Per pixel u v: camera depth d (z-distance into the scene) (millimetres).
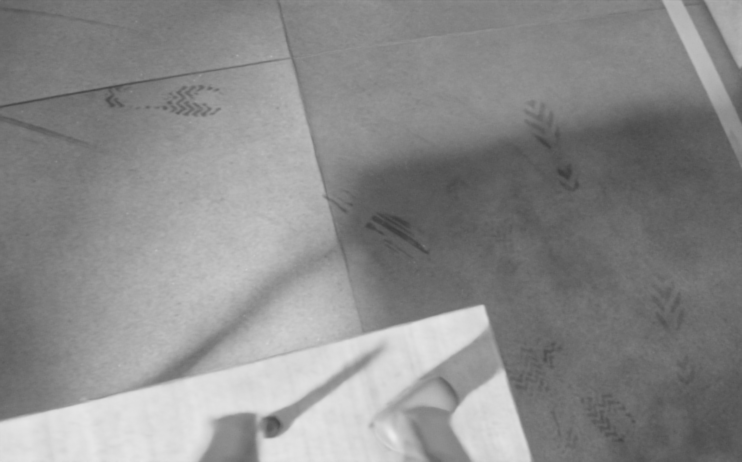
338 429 512
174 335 1283
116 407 492
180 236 1351
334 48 1562
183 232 1355
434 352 545
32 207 1322
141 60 1473
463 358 547
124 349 1258
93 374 1234
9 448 469
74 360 1236
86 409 488
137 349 1262
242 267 1350
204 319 1302
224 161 1422
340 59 1554
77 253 1306
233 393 509
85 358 1241
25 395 1200
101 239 1323
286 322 1326
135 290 1300
